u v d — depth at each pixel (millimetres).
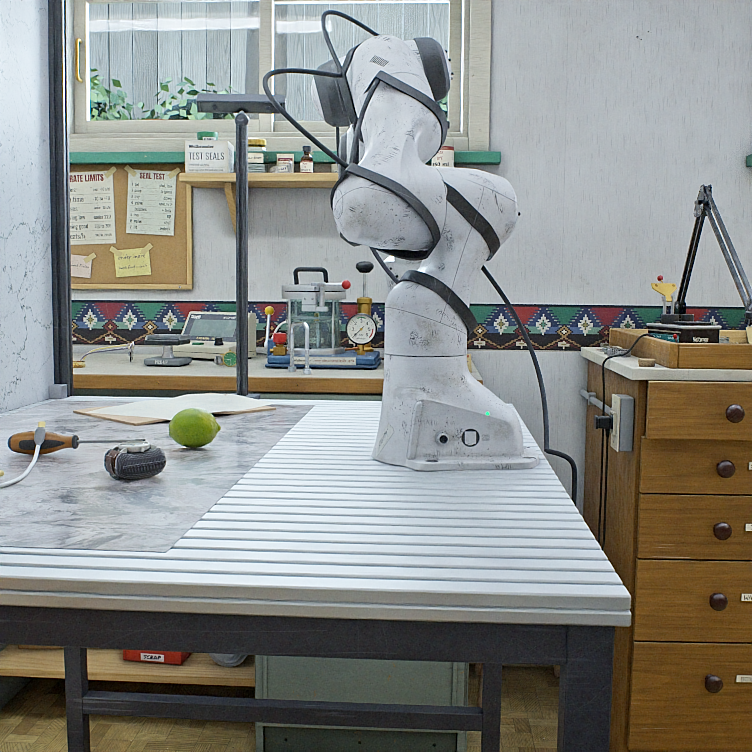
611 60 2473
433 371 1199
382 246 1199
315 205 2554
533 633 718
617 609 706
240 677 2201
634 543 1962
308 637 730
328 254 2565
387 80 1256
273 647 732
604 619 703
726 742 1975
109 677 2214
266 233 2569
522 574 755
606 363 2175
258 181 2389
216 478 1112
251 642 733
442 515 947
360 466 1198
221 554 803
